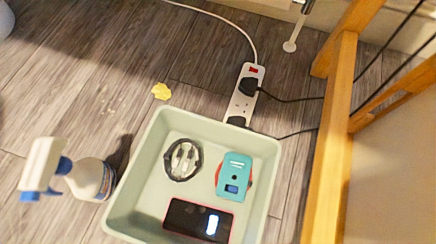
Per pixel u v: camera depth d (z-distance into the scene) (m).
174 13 0.735
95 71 0.637
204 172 0.531
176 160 0.531
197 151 0.529
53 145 0.330
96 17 0.717
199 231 0.473
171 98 0.611
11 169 0.524
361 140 0.530
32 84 0.615
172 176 0.515
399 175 0.380
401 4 0.591
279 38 0.707
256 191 0.507
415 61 0.688
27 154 0.539
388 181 0.401
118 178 0.524
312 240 0.332
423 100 0.380
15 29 0.688
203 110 0.600
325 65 0.605
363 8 0.448
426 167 0.334
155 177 0.523
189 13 0.737
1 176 0.517
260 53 0.681
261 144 0.484
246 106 0.574
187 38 0.695
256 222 0.423
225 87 0.630
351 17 0.471
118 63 0.651
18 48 0.660
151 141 0.482
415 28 0.626
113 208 0.407
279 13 0.717
